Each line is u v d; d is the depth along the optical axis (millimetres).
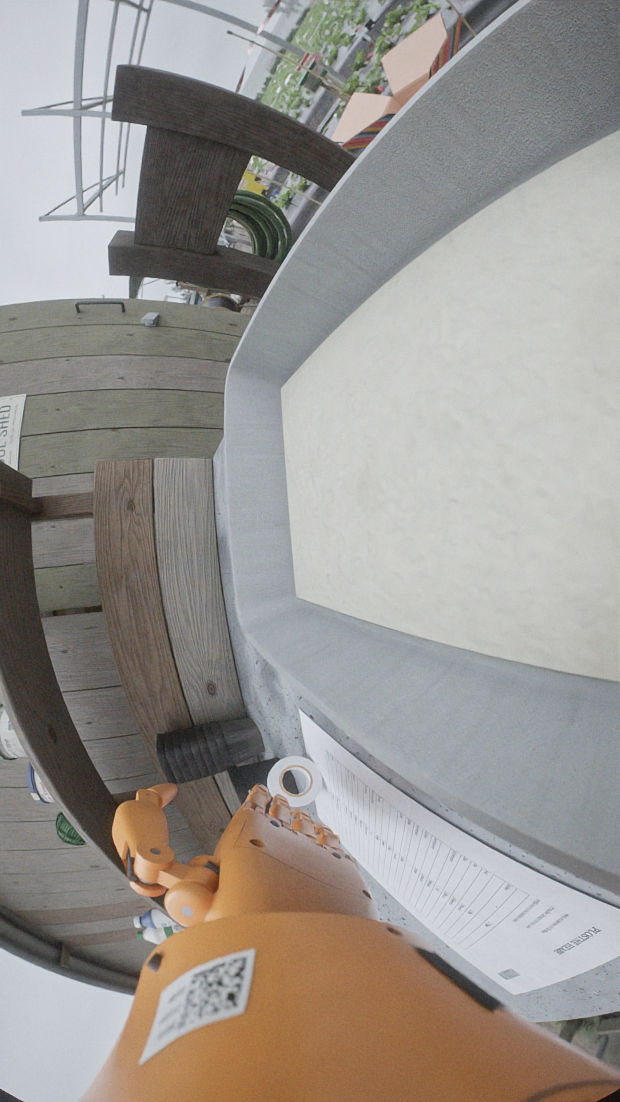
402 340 83
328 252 72
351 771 152
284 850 59
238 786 245
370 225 55
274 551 193
